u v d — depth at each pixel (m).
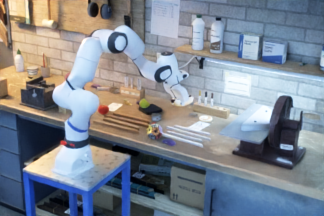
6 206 3.596
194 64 3.083
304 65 2.689
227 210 2.533
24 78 3.584
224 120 2.947
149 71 2.733
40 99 3.011
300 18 2.672
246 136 2.367
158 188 2.970
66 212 3.300
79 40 3.483
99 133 2.773
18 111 3.052
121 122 2.845
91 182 2.353
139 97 3.216
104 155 2.612
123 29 2.496
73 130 2.415
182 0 2.989
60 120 2.896
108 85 3.476
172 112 3.045
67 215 3.287
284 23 2.724
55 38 3.588
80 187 2.321
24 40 3.749
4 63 3.936
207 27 2.962
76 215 2.926
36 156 3.350
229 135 2.377
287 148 2.458
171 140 2.631
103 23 3.312
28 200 2.516
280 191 2.347
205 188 2.560
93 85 3.424
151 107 3.063
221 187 2.508
